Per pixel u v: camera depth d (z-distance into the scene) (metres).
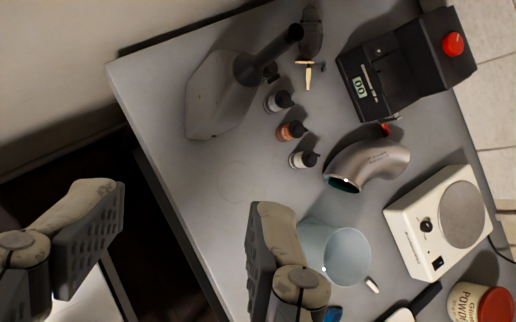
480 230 0.649
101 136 1.208
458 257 0.632
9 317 0.059
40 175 1.214
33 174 1.206
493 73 0.630
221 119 0.394
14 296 0.062
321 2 0.610
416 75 0.576
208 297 1.095
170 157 0.511
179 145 0.516
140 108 0.499
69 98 0.653
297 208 0.580
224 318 1.110
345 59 0.592
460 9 0.628
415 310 0.645
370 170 0.561
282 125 0.559
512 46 0.584
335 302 0.598
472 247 0.647
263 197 0.560
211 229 0.528
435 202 0.617
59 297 0.083
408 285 0.654
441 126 0.697
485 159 0.716
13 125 0.644
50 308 0.080
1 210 1.169
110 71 0.487
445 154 0.698
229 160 0.542
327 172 0.565
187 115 0.505
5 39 0.344
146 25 0.490
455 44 0.534
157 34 0.545
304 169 0.587
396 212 0.608
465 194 0.638
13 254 0.071
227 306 0.533
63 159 1.241
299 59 0.591
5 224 1.171
